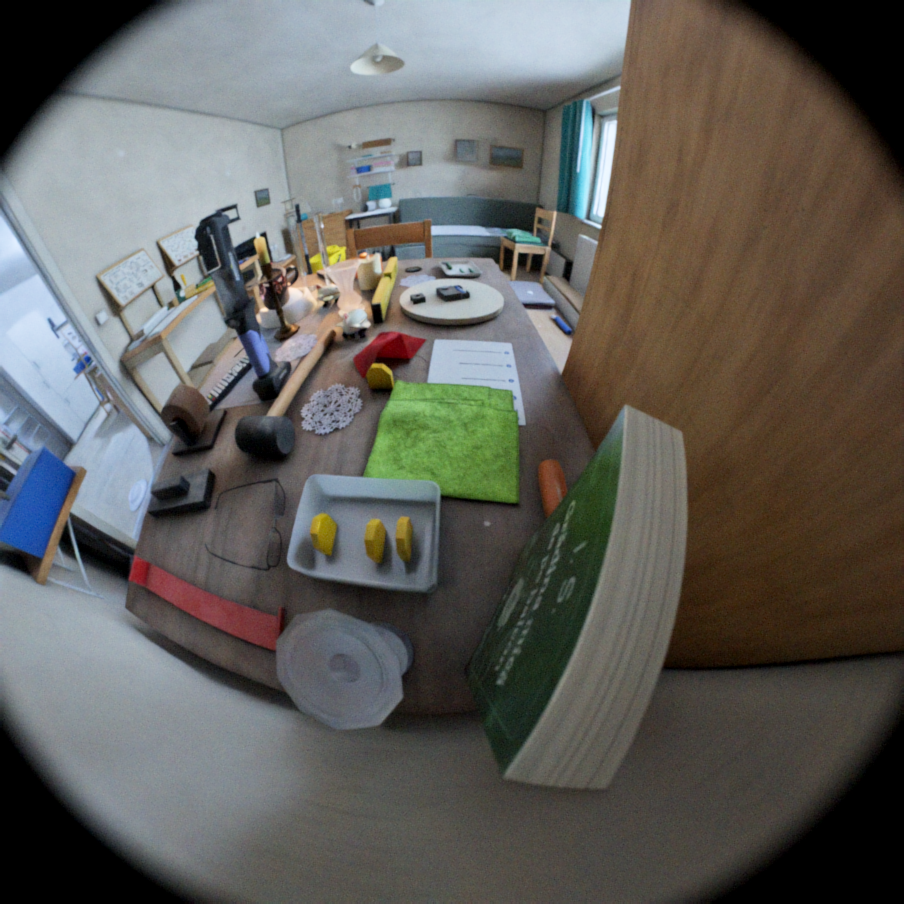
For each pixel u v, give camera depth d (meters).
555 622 0.082
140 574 0.188
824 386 0.055
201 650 0.173
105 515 0.854
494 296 0.620
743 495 0.143
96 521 0.312
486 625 0.241
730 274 0.119
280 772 0.056
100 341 0.549
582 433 0.390
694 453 0.216
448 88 1.131
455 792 0.067
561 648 0.064
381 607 0.251
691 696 0.096
